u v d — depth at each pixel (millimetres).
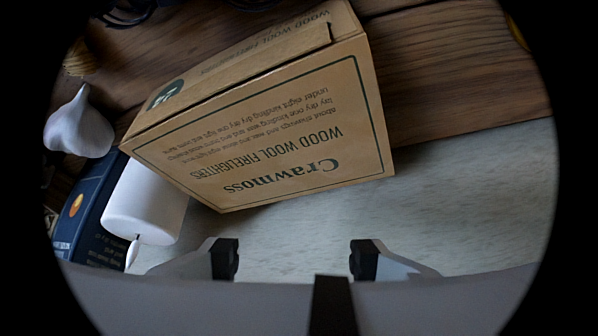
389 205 236
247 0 134
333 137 144
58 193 260
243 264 253
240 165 167
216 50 161
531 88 178
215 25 146
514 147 221
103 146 190
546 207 176
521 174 203
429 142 262
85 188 209
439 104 201
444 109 205
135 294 52
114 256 204
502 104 197
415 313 50
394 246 212
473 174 222
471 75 174
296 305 54
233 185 190
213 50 161
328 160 163
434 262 192
